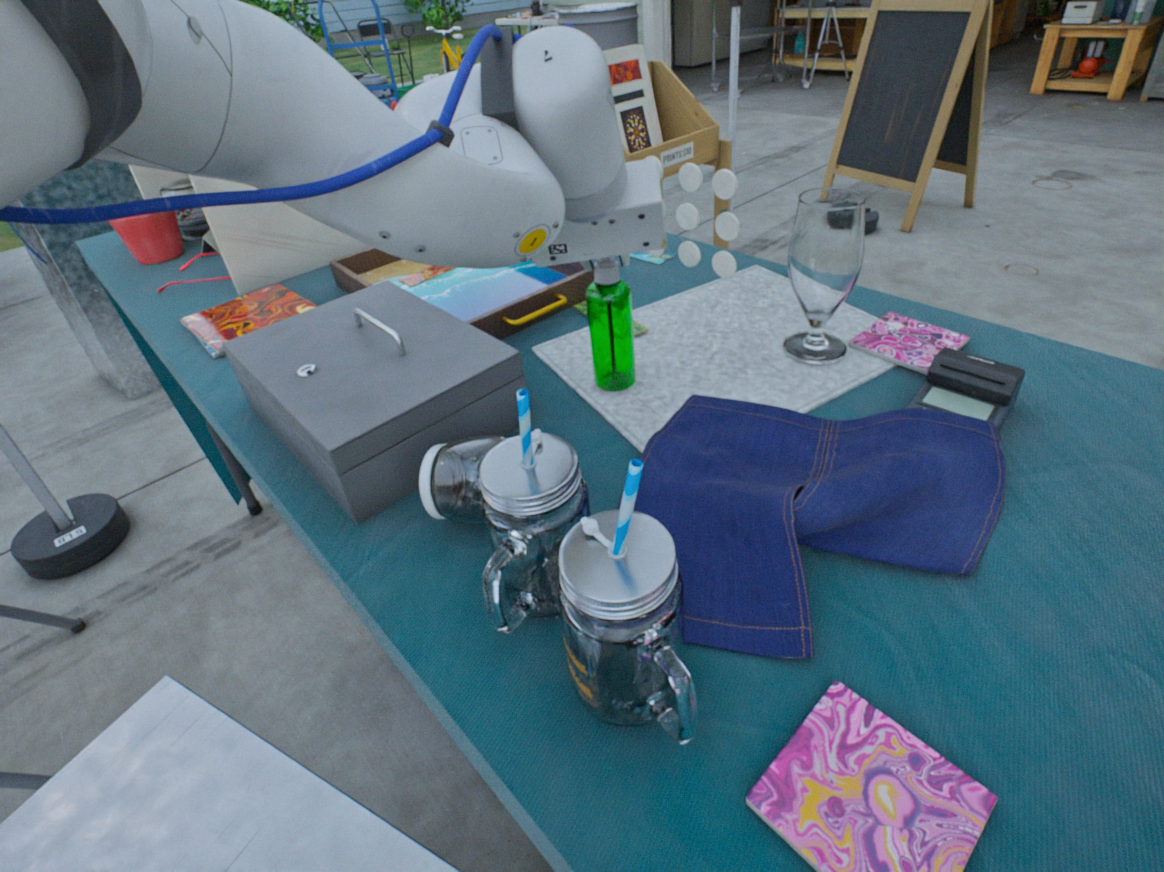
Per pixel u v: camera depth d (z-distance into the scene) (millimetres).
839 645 462
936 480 547
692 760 403
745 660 457
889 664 447
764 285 949
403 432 597
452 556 556
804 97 5709
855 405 697
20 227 1979
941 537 530
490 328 852
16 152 186
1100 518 543
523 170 391
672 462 622
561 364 802
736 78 2834
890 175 3000
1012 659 444
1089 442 623
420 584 533
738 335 832
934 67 2773
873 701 426
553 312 920
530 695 446
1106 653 444
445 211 347
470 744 427
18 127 184
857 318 848
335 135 312
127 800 533
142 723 589
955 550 515
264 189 305
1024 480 586
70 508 1634
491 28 383
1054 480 584
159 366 1521
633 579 365
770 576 494
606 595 357
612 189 509
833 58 6415
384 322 745
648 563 374
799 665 451
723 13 7531
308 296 1039
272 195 304
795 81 6399
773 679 444
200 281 1079
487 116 412
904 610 482
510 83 413
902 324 811
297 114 302
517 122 423
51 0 176
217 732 577
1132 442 619
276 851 494
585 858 363
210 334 913
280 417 652
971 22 2621
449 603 515
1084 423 647
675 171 2085
